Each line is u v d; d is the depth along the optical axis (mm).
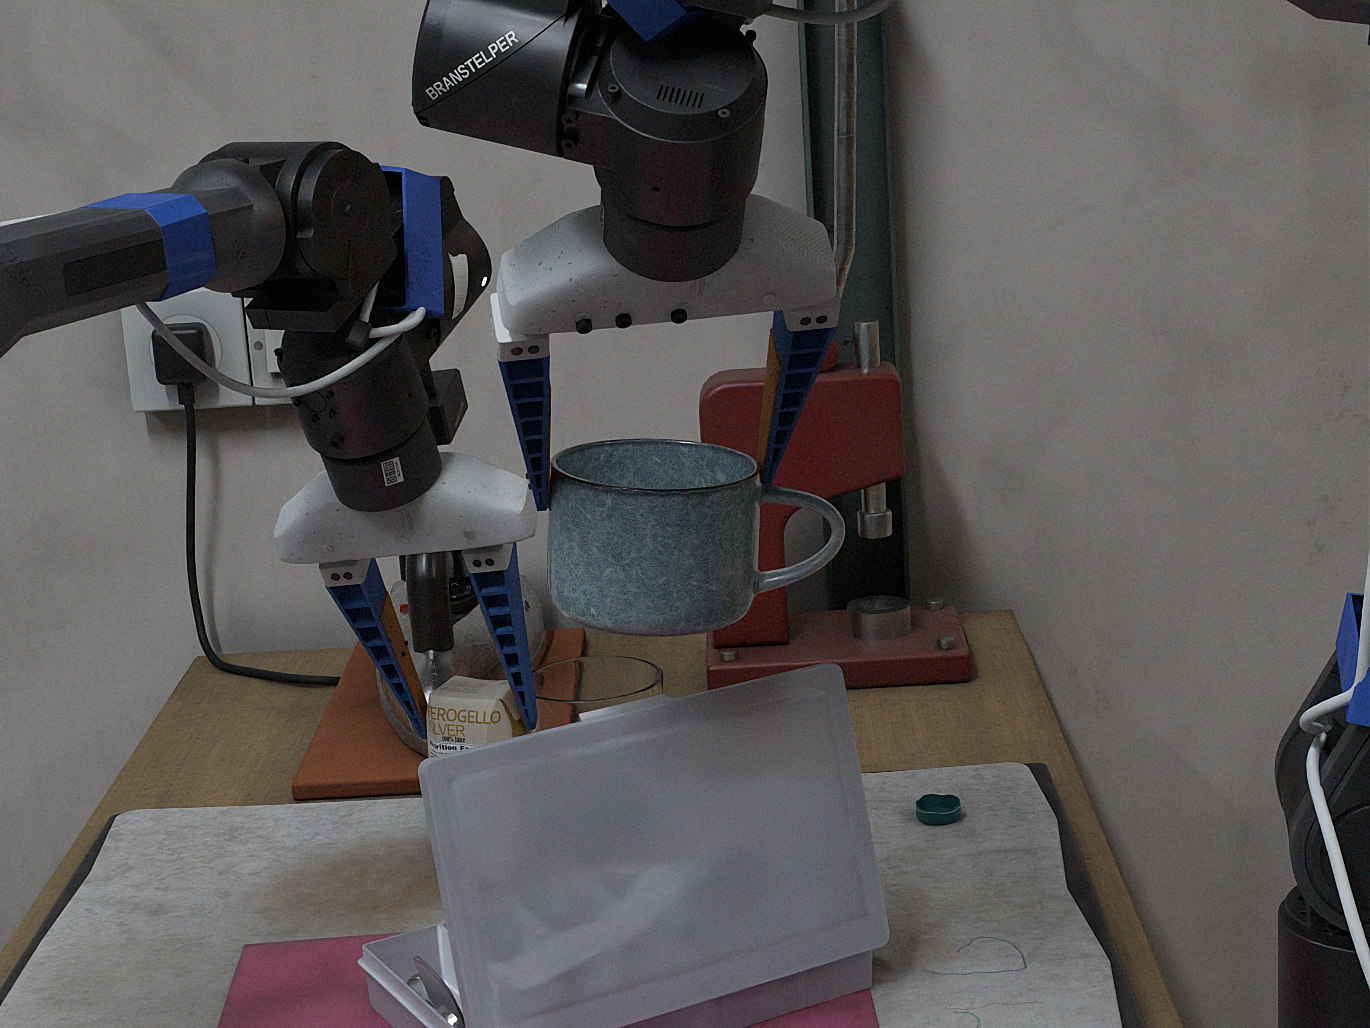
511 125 830
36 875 1808
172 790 1471
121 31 1650
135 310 1666
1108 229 1678
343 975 1163
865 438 1561
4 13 1648
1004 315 1694
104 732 1778
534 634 1620
